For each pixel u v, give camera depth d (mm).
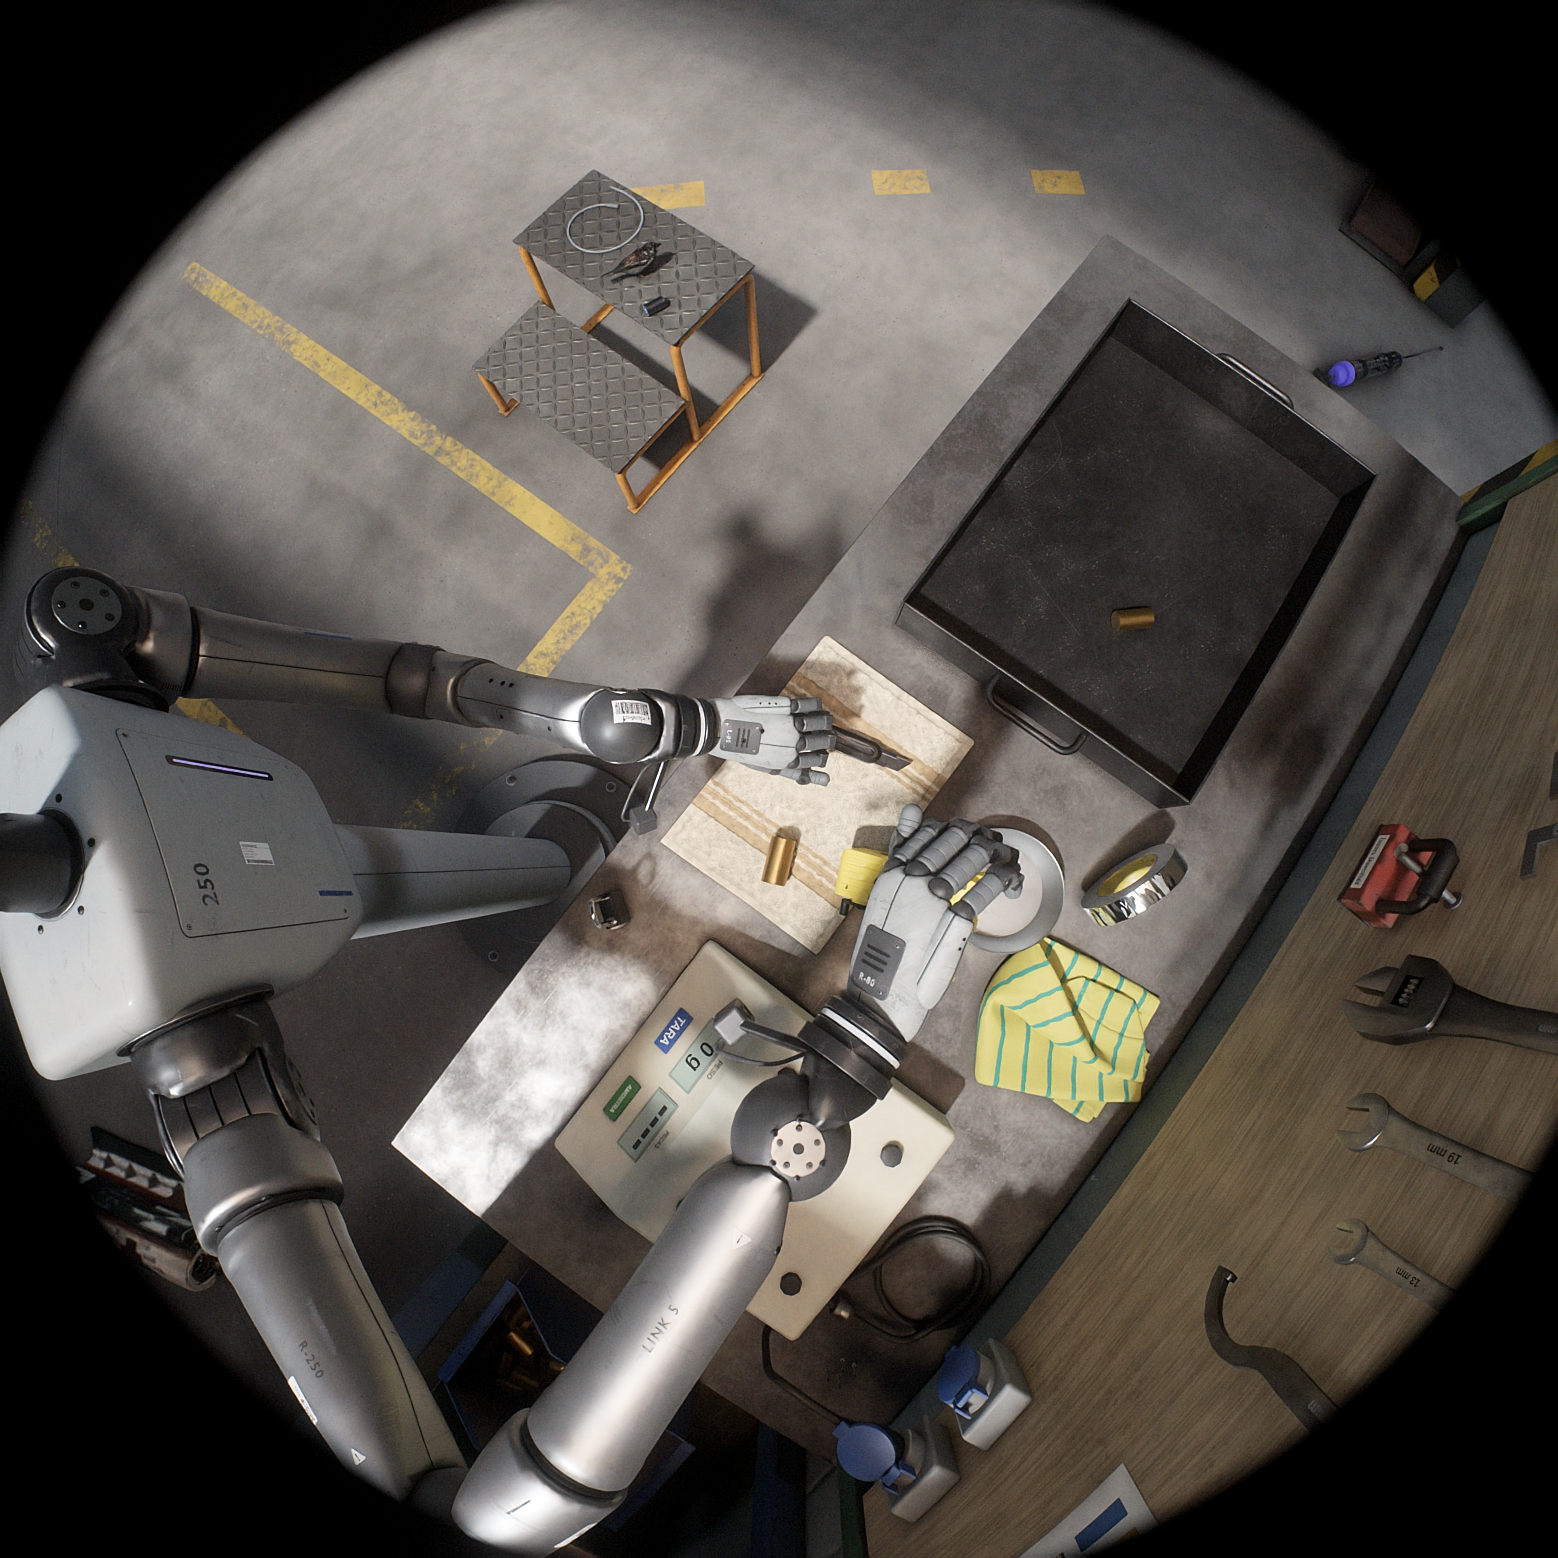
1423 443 1918
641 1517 1020
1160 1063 847
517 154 2005
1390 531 929
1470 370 1957
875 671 895
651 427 1680
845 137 2015
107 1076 1680
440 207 1981
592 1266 815
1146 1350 545
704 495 1871
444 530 1857
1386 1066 533
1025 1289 784
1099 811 881
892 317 1937
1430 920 587
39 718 451
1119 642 888
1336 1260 416
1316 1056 612
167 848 489
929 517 923
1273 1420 393
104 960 432
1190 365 896
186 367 1921
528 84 2046
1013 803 882
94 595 535
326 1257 429
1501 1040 411
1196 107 2062
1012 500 908
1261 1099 639
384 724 1796
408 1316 704
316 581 1839
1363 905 606
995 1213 826
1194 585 897
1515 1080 412
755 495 1872
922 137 2018
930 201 1987
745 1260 380
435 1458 371
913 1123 766
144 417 1902
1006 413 941
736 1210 386
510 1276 1070
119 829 453
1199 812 882
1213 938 864
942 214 1982
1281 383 953
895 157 2007
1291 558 904
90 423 1903
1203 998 856
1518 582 728
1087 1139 836
